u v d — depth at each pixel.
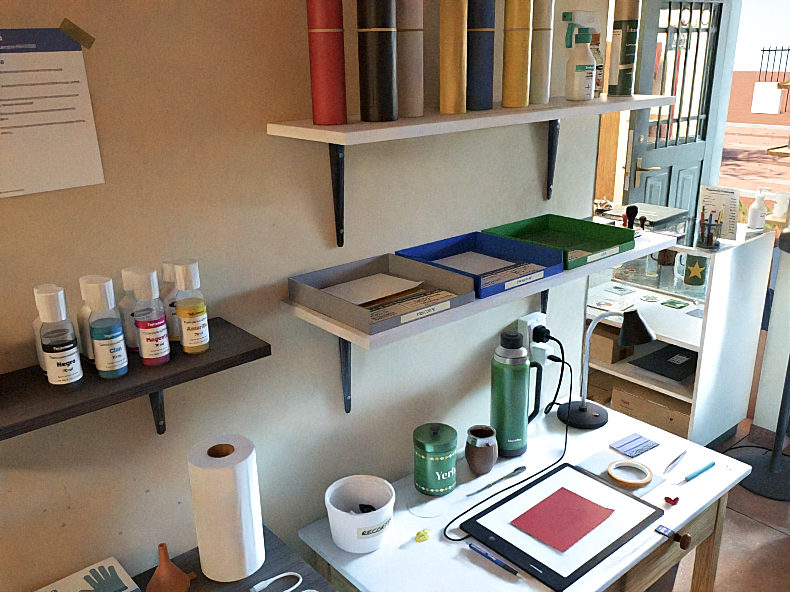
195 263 1.042
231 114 1.156
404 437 1.609
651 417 3.138
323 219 1.323
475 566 1.347
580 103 1.449
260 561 1.250
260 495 1.382
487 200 1.598
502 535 1.421
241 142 1.179
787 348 3.020
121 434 1.167
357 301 1.245
